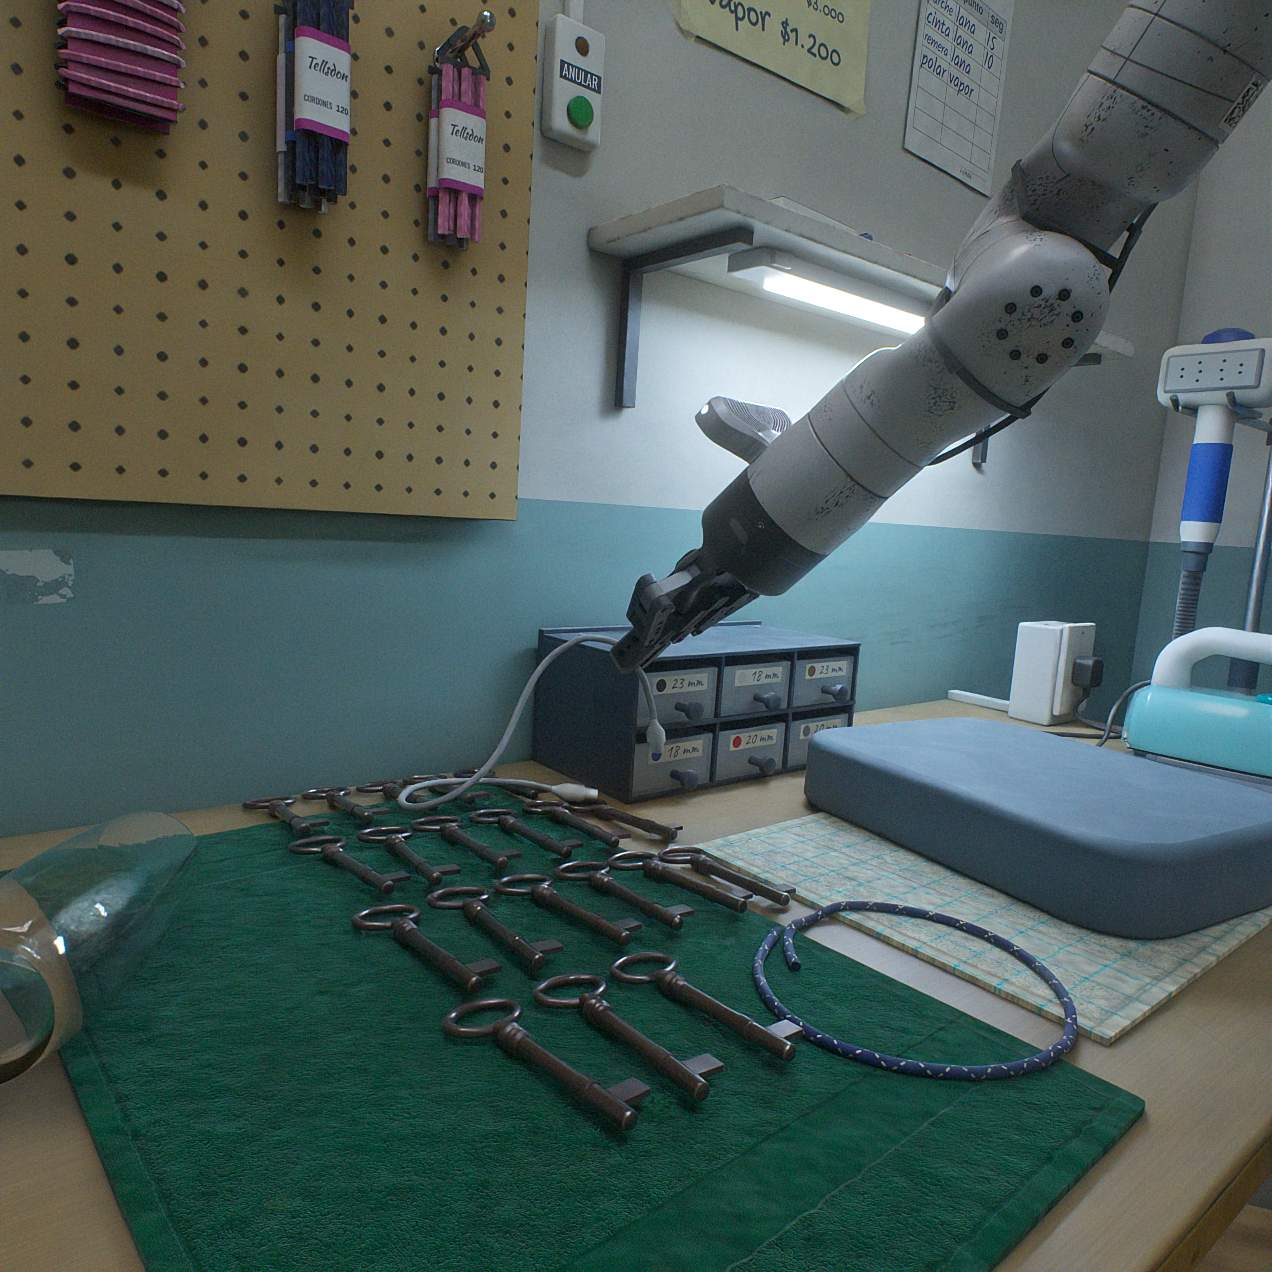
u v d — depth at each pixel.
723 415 0.533
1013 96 1.180
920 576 1.202
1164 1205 0.324
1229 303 1.533
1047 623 1.168
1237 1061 0.418
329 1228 0.285
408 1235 0.284
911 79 1.048
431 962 0.453
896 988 0.457
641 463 0.878
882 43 1.008
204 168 0.591
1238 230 1.519
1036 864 0.562
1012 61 1.168
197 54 0.579
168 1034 0.381
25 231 0.537
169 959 0.441
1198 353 1.087
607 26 0.785
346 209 0.651
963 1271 0.284
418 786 0.682
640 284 0.829
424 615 0.755
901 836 0.657
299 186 0.602
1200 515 1.104
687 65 0.845
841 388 0.505
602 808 0.688
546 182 0.770
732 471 0.956
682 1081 0.352
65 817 0.610
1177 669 0.981
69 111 0.542
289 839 0.602
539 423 0.799
